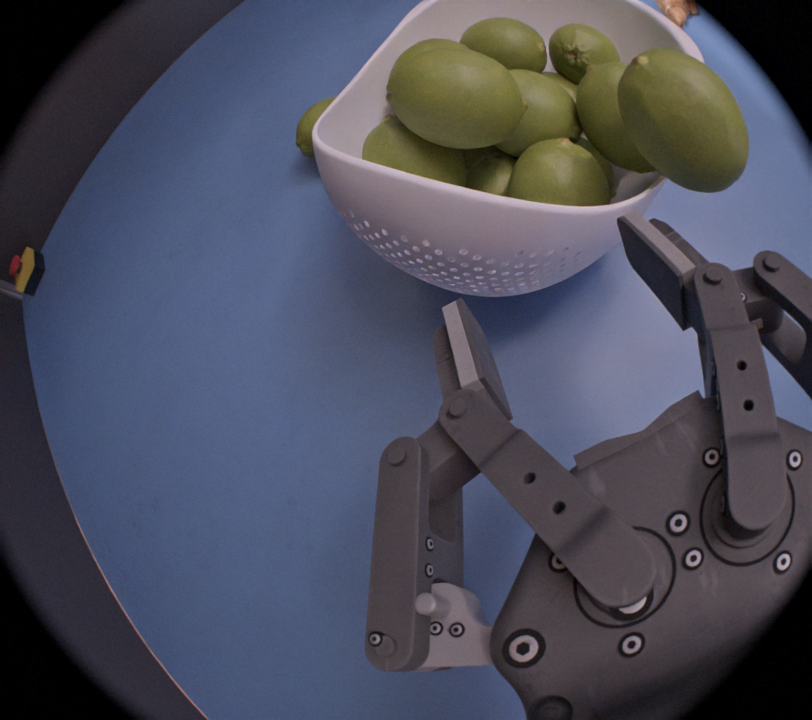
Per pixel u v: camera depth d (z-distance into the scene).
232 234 0.383
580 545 0.059
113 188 0.505
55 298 0.511
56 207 0.568
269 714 0.278
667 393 0.247
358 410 0.310
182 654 0.318
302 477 0.313
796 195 0.224
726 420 0.057
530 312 0.286
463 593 0.078
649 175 0.219
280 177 0.379
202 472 0.343
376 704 0.257
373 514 0.292
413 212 0.143
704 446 0.062
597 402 0.262
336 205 0.175
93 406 0.416
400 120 0.193
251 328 0.353
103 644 0.279
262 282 0.358
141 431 0.378
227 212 0.393
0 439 0.353
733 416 0.056
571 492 0.068
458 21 0.247
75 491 0.411
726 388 0.060
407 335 0.309
